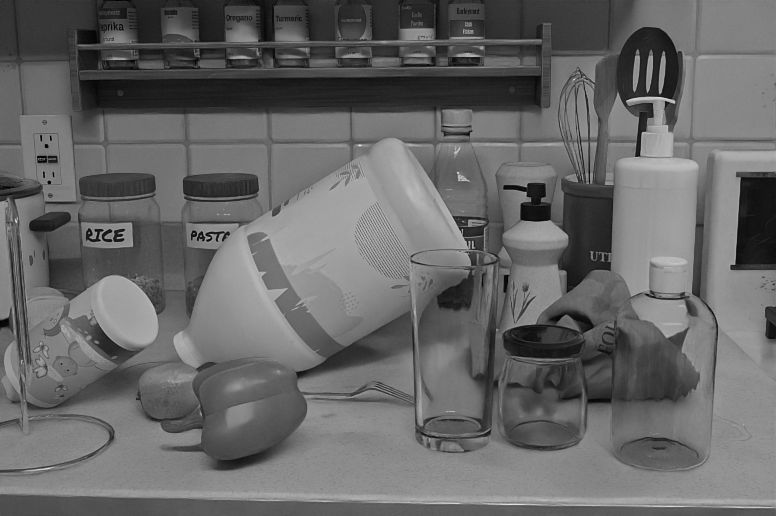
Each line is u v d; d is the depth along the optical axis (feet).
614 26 4.058
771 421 2.744
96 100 4.183
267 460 2.517
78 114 4.258
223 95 4.170
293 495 2.326
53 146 4.272
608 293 3.085
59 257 4.328
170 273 4.314
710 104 4.099
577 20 4.061
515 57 4.106
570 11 4.056
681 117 4.117
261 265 2.958
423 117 4.177
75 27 4.183
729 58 4.057
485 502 2.298
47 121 4.252
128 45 3.949
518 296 3.332
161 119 4.242
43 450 2.590
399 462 2.497
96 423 2.768
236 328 2.992
